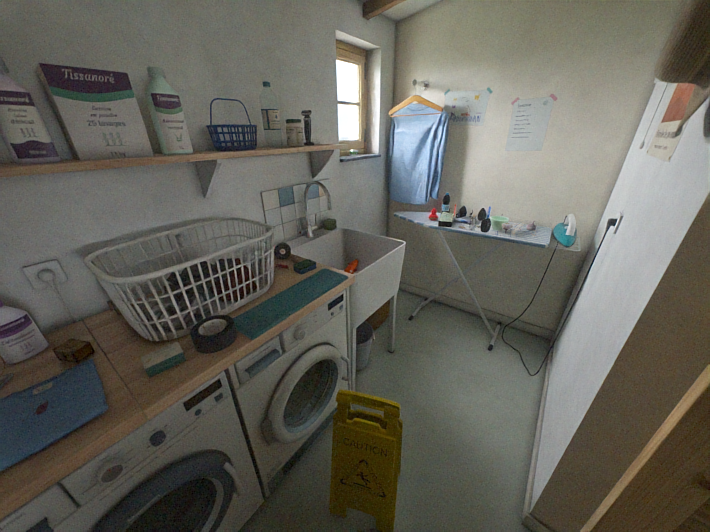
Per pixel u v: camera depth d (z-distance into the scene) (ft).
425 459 4.481
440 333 7.266
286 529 3.723
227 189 4.316
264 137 4.589
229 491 3.092
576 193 5.638
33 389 2.291
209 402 2.735
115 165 2.644
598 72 4.857
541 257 6.445
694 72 1.871
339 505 3.772
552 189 5.856
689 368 2.111
